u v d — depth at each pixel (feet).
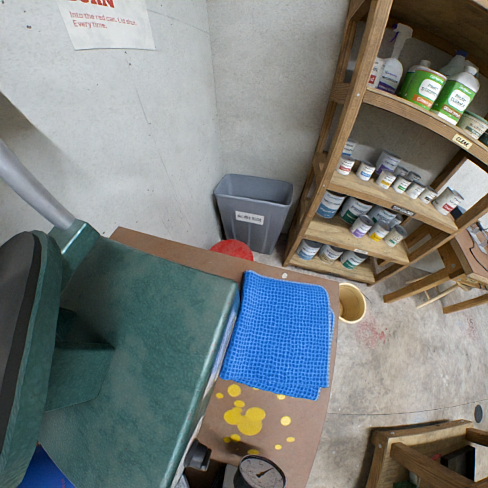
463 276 1.297
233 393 0.574
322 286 0.871
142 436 0.222
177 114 1.514
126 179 1.216
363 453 1.345
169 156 1.690
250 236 3.890
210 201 3.314
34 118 0.349
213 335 0.402
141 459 0.180
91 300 0.452
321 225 2.921
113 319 0.417
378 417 1.753
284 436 0.434
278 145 2.660
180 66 1.159
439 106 0.641
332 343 0.677
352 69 1.166
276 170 3.162
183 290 0.483
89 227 0.294
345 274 3.551
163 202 1.864
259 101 2.040
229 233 4.074
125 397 0.281
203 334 0.403
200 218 3.057
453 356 1.933
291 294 0.821
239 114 2.329
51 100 0.384
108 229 1.169
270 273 0.942
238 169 3.435
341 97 1.141
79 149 0.701
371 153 2.061
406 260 2.328
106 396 0.272
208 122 2.233
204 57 1.397
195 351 0.375
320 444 1.683
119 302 0.454
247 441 0.430
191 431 0.283
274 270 0.952
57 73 0.323
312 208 2.254
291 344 0.668
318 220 3.003
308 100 1.792
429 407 1.457
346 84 0.977
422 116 0.699
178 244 1.097
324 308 0.760
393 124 1.494
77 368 0.222
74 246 0.262
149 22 0.555
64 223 0.263
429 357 2.184
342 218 3.009
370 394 2.115
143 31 0.578
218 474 0.305
